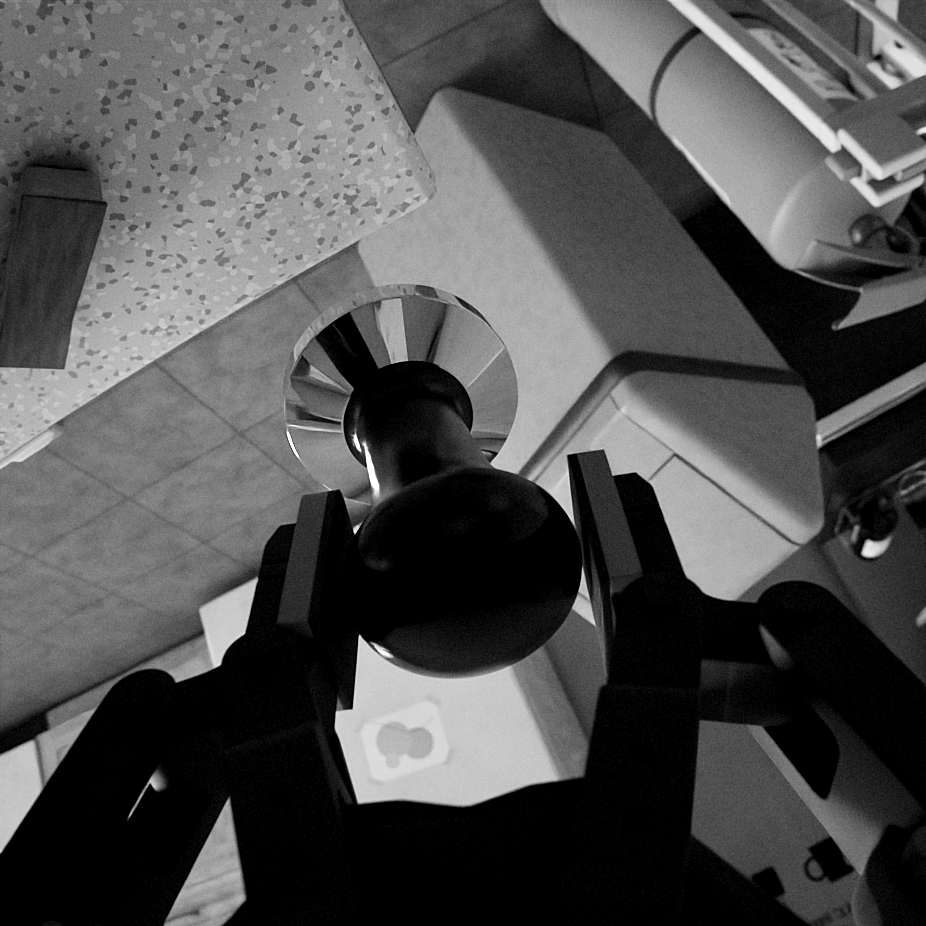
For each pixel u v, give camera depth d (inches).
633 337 37.99
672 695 3.78
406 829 3.68
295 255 9.49
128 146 7.48
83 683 97.26
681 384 37.33
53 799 4.01
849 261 30.75
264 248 9.23
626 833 3.23
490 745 72.71
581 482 5.64
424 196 9.46
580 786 3.76
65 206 7.05
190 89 7.24
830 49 22.87
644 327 39.15
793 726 4.54
